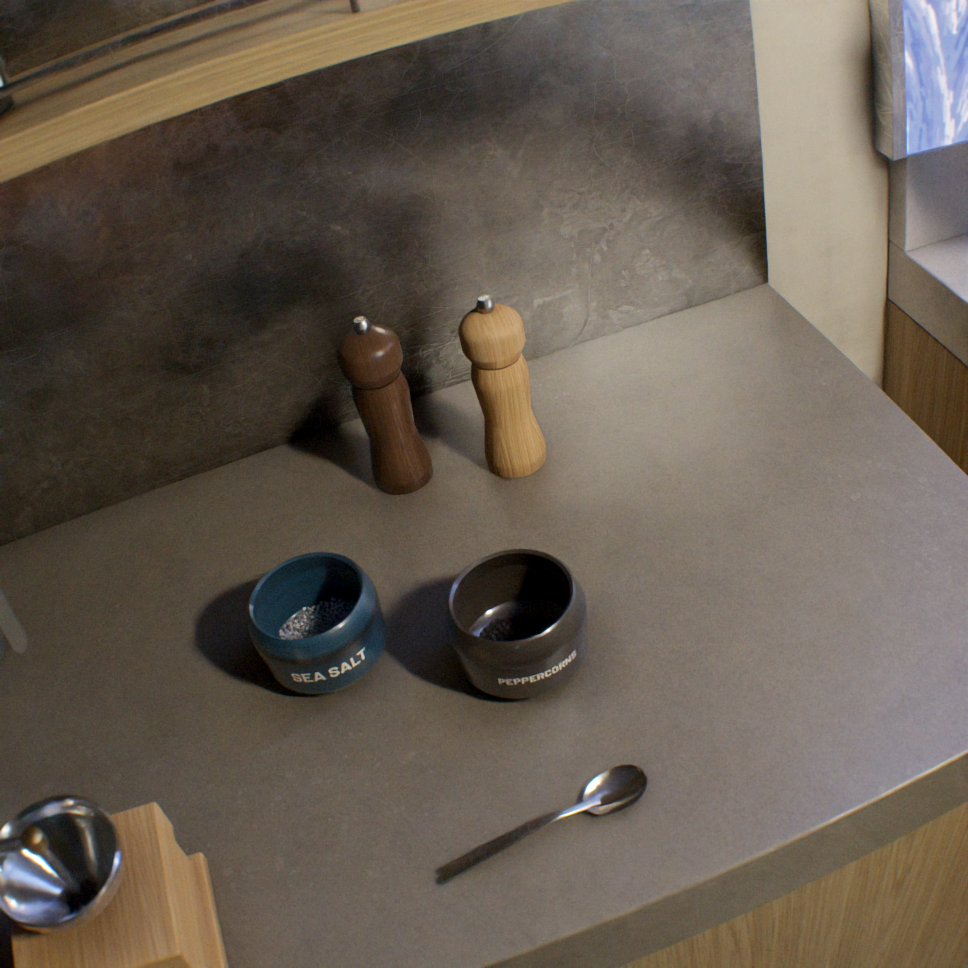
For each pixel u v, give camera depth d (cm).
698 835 67.2
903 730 69.8
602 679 78.5
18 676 88.6
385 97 89.7
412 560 91.5
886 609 78.1
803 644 77.3
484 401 92.9
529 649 73.9
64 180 84.6
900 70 100.1
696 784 70.2
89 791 77.9
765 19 96.7
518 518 93.1
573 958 65.6
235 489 103.1
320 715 80.4
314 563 85.0
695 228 107.2
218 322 97.2
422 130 92.5
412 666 82.6
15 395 94.4
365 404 92.3
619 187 101.9
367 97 89.2
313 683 79.6
